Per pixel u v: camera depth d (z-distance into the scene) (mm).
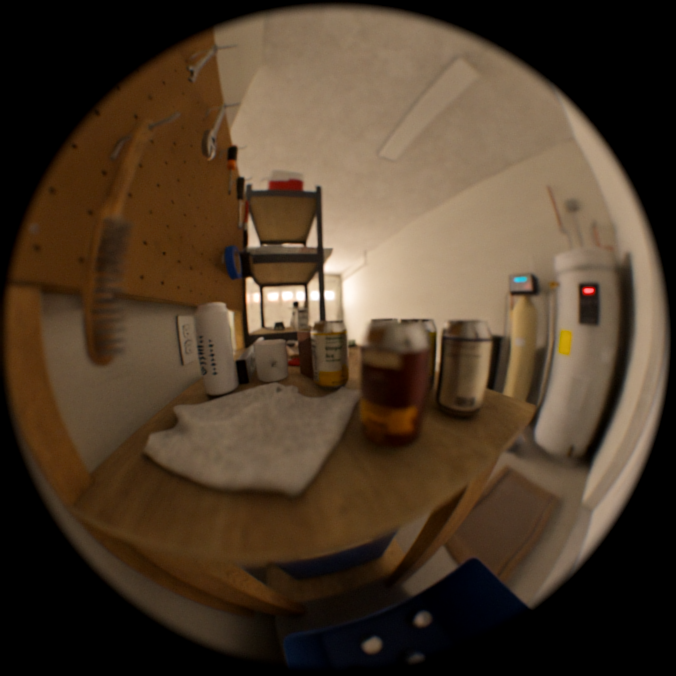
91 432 66
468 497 158
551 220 669
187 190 207
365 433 150
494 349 1323
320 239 853
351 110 693
